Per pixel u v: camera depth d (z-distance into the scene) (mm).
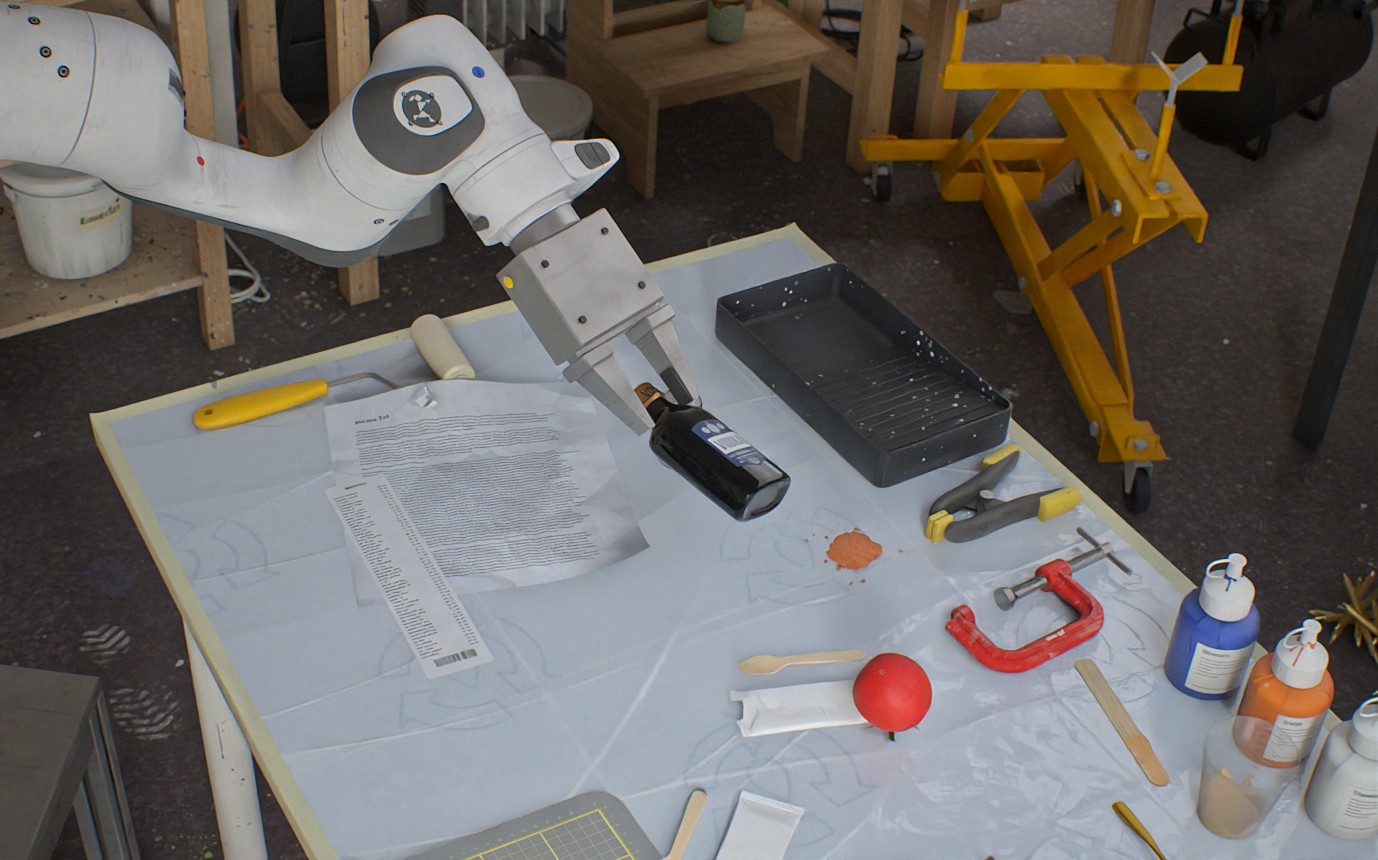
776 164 3712
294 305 3250
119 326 3178
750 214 3556
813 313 1991
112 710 2470
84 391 3028
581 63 3668
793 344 1944
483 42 3887
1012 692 1563
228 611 1596
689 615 1622
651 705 1534
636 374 1896
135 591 2658
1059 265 3098
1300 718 1462
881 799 1463
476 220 1459
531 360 1907
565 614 1615
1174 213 2715
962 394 1845
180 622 2613
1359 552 2851
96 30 1243
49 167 2923
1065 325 3152
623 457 1790
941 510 1714
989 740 1518
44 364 3082
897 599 1649
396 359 1898
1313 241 3593
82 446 2914
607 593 1639
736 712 1532
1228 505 2930
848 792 1468
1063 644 1588
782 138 3730
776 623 1618
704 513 1730
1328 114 4036
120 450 1759
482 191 1455
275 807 2355
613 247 1496
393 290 3300
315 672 1544
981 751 1508
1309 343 3307
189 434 1786
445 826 1421
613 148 1519
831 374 1897
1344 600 2760
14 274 3022
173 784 2374
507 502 1728
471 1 3882
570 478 1759
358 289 3241
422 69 1420
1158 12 4403
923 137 3750
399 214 1443
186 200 1386
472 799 1444
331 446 1780
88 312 2965
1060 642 1589
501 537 1689
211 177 1402
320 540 1675
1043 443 3036
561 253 1467
